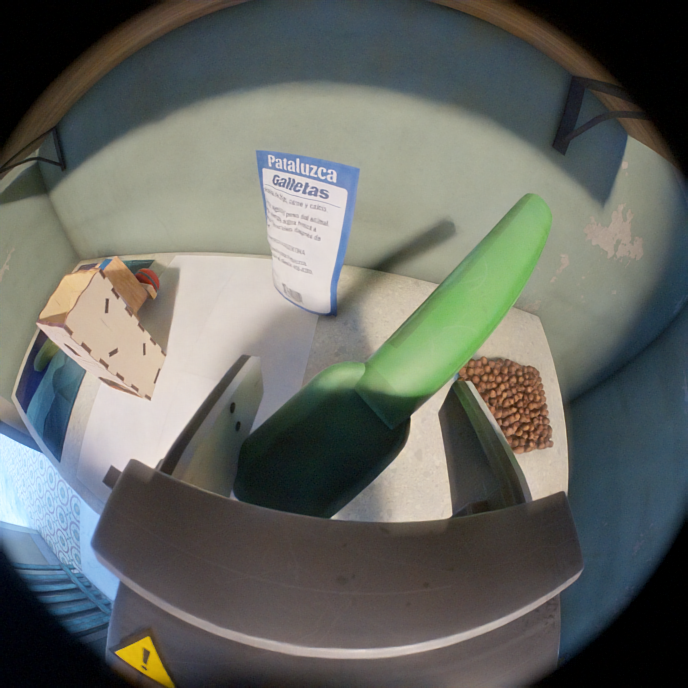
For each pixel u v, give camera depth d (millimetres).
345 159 226
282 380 261
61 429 173
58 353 234
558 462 215
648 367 257
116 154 172
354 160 226
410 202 262
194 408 234
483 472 55
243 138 203
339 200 177
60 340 117
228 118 174
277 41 82
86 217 268
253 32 63
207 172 243
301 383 261
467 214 254
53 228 233
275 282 312
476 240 283
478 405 74
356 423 83
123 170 205
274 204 213
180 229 332
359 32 72
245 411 80
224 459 63
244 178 256
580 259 229
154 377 238
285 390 256
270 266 353
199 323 291
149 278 277
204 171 241
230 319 298
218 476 58
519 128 124
